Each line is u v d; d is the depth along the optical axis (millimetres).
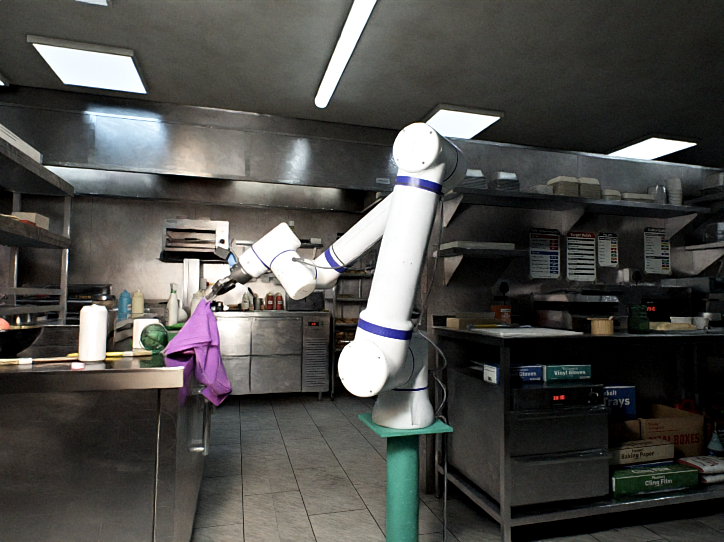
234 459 2955
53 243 2338
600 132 4365
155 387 1191
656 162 2999
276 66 3193
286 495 2428
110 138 3681
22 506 1104
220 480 2615
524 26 2689
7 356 1367
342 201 5432
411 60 3089
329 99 3714
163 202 4902
